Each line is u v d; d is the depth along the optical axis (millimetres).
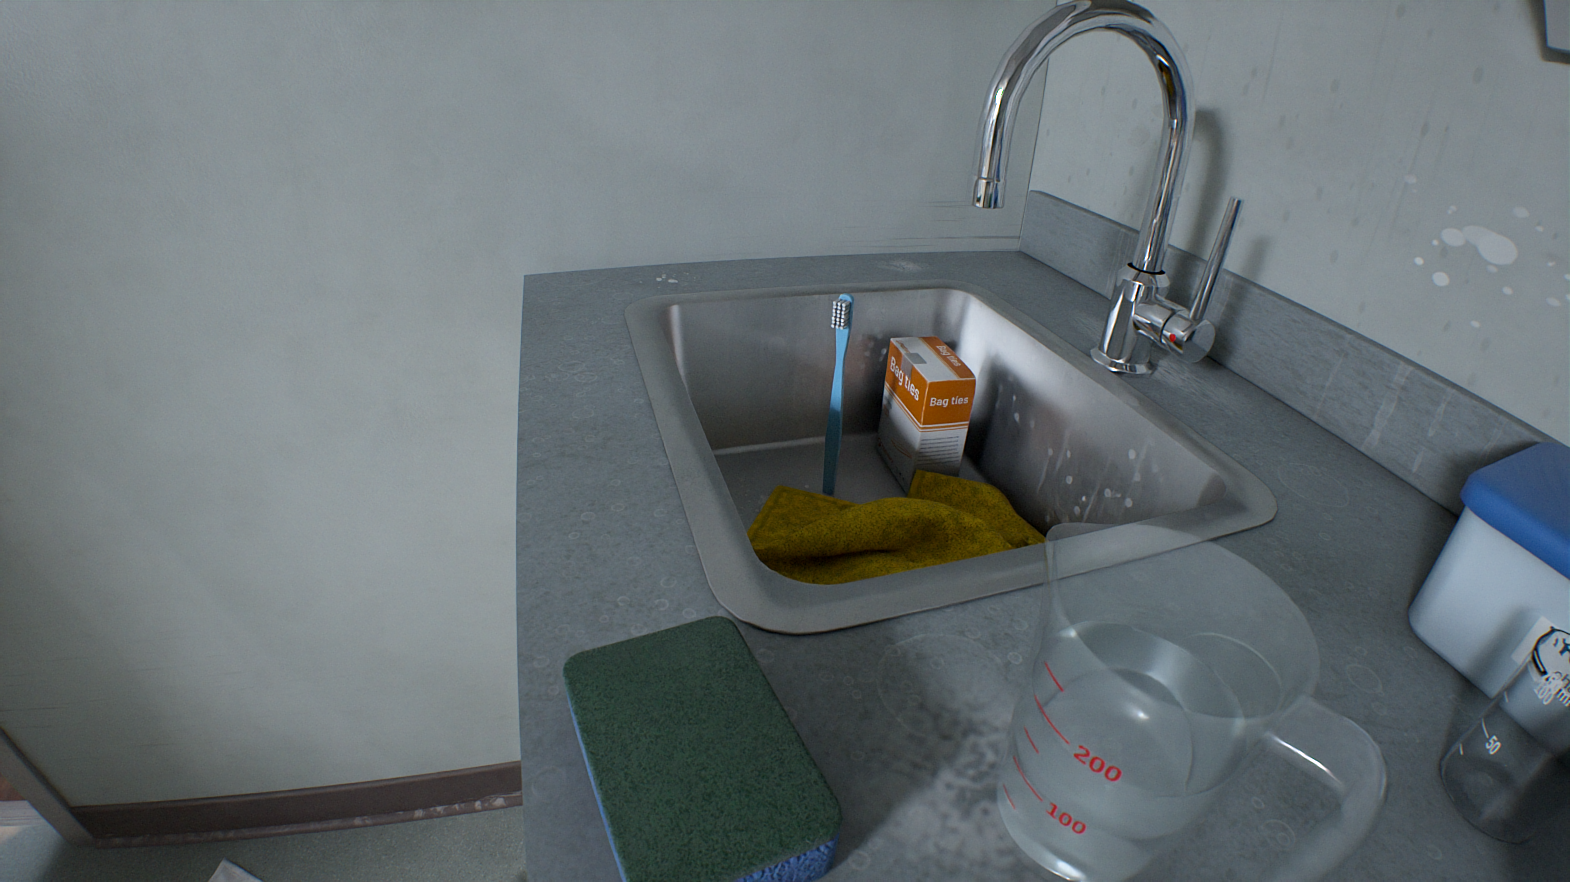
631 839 183
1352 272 449
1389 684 265
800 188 743
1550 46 276
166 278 591
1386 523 371
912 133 744
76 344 587
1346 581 326
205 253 593
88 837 900
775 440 710
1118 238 664
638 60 631
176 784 912
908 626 302
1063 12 384
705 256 752
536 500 369
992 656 287
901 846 215
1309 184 472
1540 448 280
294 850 982
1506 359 349
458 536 839
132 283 581
